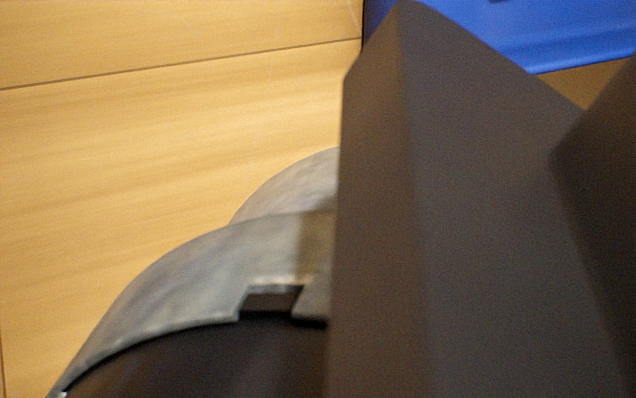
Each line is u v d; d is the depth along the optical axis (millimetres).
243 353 56
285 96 175
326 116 181
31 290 159
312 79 177
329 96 181
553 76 212
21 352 161
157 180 166
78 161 157
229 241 65
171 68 161
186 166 168
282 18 170
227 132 171
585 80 217
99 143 158
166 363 57
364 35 179
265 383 53
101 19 152
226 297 59
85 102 155
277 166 179
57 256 160
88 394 60
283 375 53
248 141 174
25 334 161
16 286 158
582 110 61
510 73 58
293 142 179
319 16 174
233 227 67
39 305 161
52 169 155
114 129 159
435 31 55
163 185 167
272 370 54
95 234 163
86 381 62
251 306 58
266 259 62
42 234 157
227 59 167
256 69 170
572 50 198
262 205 79
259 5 167
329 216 64
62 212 158
